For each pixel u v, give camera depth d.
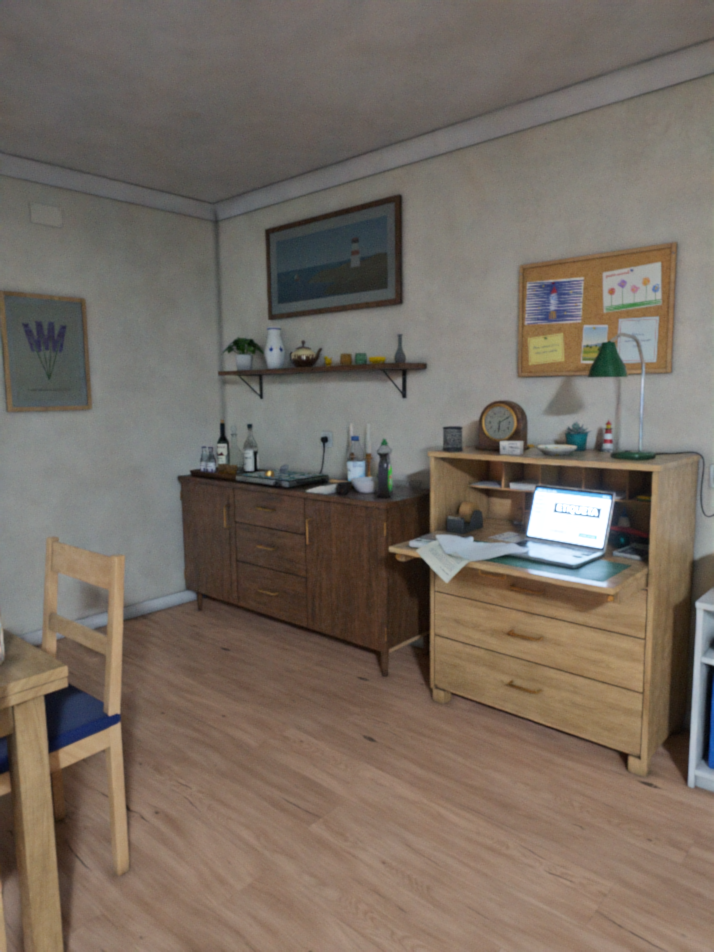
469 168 2.983
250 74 2.451
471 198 2.992
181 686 3.025
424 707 2.792
